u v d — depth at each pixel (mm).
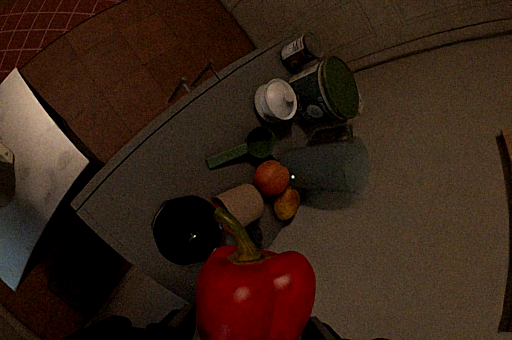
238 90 467
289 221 557
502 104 292
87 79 821
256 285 90
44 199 319
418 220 317
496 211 198
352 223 422
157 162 354
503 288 116
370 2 813
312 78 465
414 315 200
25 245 264
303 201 587
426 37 743
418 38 788
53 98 700
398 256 296
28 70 569
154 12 1033
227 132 446
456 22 569
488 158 267
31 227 285
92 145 856
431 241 269
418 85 641
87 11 749
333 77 455
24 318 410
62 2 618
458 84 477
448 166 341
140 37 995
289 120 563
